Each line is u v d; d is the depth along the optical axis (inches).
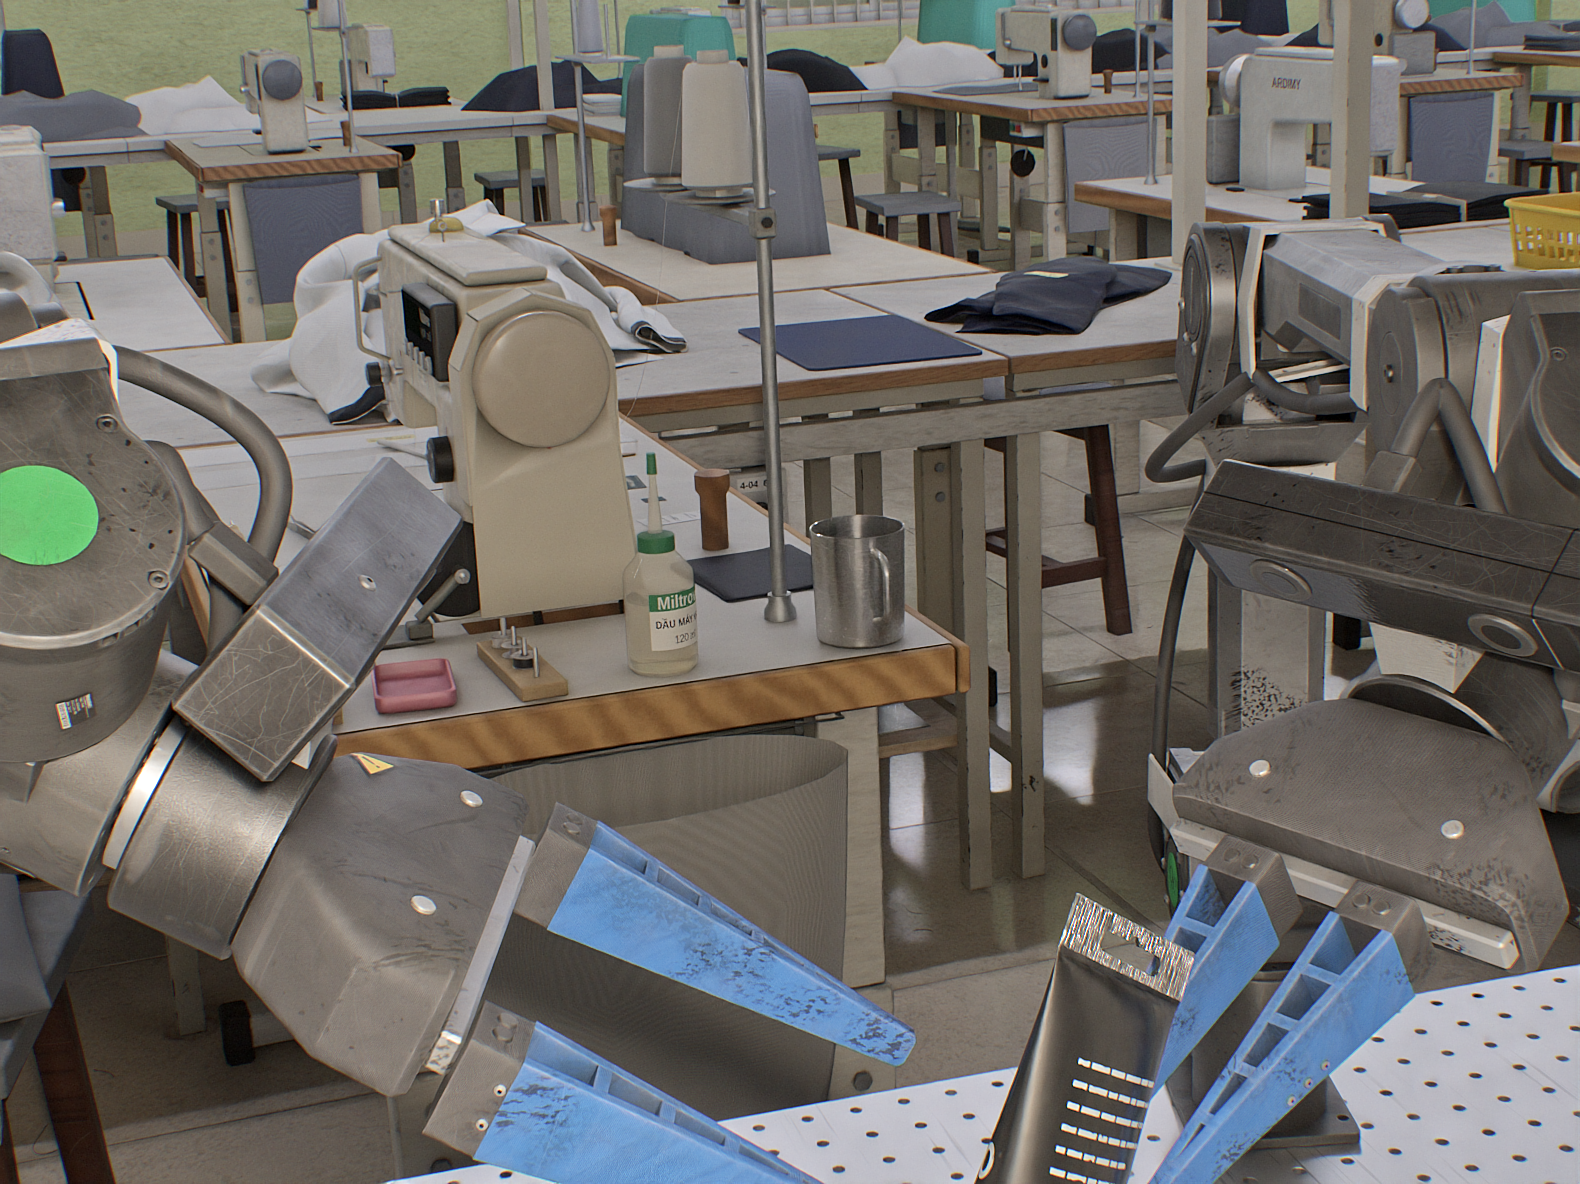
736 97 72.97
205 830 19.87
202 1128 103.62
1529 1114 43.49
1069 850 130.42
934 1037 109.15
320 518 89.74
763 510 88.04
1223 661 41.16
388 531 20.85
